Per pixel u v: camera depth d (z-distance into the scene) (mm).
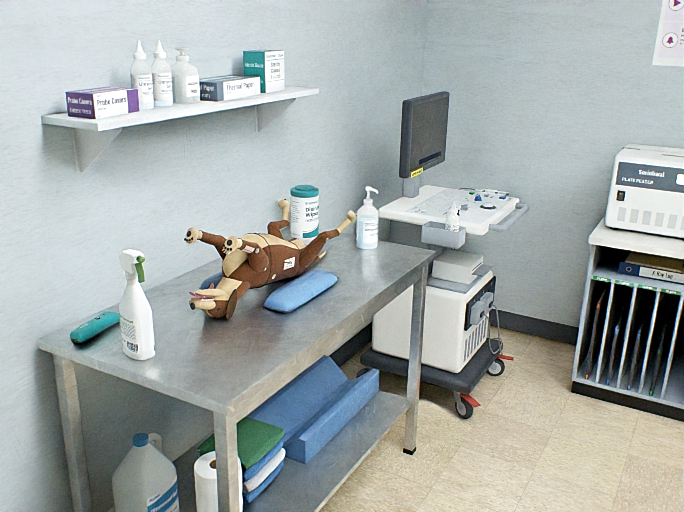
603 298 3091
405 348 3092
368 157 3313
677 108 3156
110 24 1827
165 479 2056
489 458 2748
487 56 3511
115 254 1992
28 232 1722
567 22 3280
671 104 3164
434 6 3571
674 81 3131
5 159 1630
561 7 3274
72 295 1881
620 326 3072
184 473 2246
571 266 3610
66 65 1731
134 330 1652
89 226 1889
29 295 1759
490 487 2580
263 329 1859
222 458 1588
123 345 1704
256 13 2360
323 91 2839
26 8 1607
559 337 3751
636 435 2920
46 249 1779
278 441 2197
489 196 3112
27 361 1790
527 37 3389
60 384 1824
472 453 2777
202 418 2512
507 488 2576
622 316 3130
